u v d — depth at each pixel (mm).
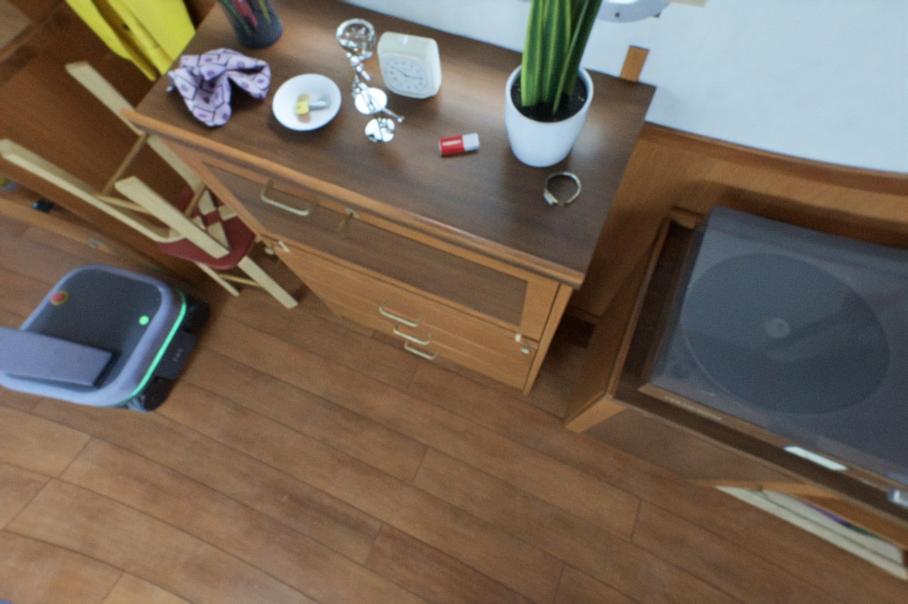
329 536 1647
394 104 834
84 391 1631
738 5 666
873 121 749
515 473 1671
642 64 780
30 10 1286
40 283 2065
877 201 867
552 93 670
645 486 1631
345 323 1911
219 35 914
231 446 1775
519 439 1709
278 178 807
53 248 2121
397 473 1699
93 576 1674
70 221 1593
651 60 774
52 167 1229
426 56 757
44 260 2102
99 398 1626
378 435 1749
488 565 1583
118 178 1359
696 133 862
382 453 1726
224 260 1516
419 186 773
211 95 864
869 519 1176
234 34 913
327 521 1663
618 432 1292
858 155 800
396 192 772
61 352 1497
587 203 739
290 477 1722
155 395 1788
